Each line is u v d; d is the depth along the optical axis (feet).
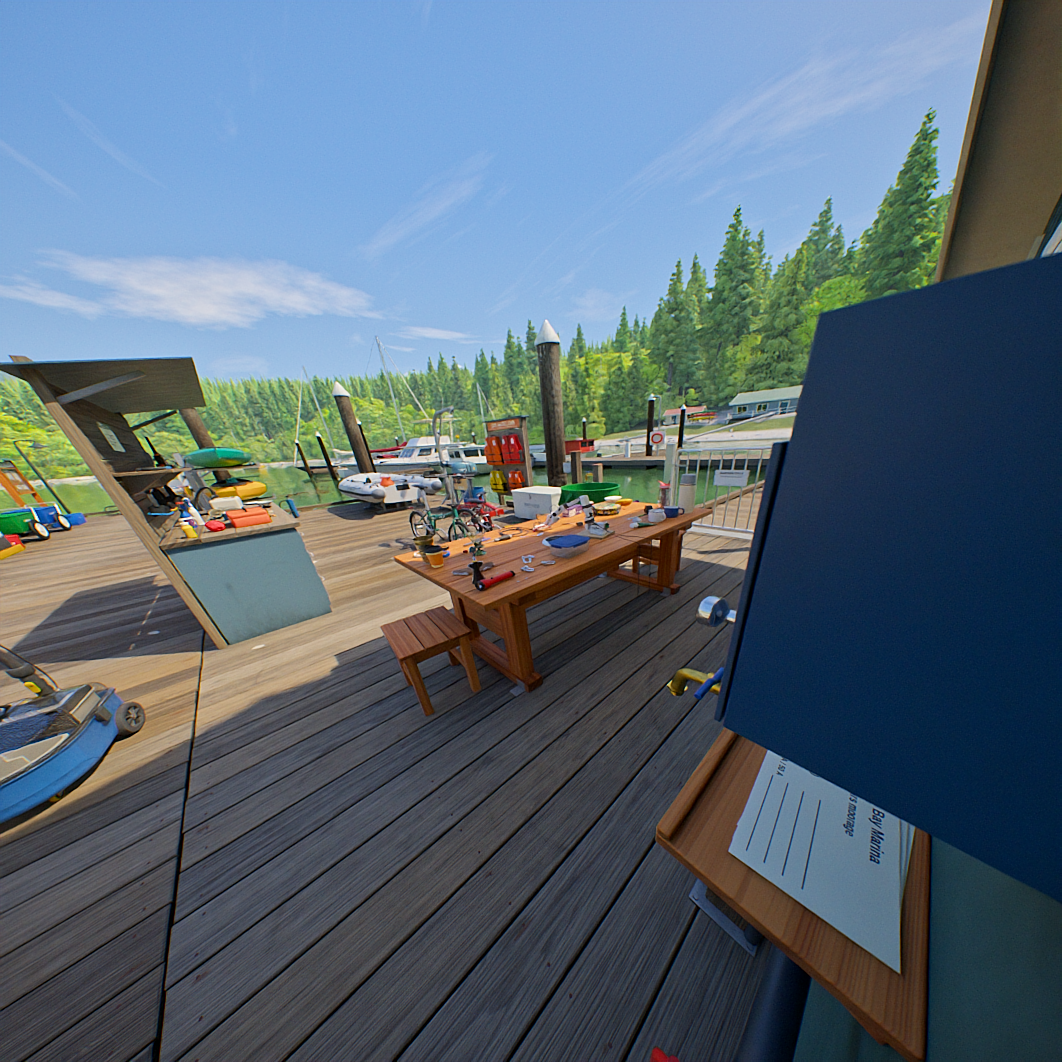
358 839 3.221
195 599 6.263
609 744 4.030
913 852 0.829
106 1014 2.286
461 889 2.802
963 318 0.298
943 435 0.332
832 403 0.380
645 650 5.741
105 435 6.064
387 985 2.324
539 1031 2.101
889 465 0.366
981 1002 0.505
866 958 0.671
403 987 2.311
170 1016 2.259
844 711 0.498
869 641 0.442
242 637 6.944
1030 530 0.316
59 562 14.451
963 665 0.385
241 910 2.769
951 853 0.745
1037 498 0.306
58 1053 2.145
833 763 0.540
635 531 5.832
